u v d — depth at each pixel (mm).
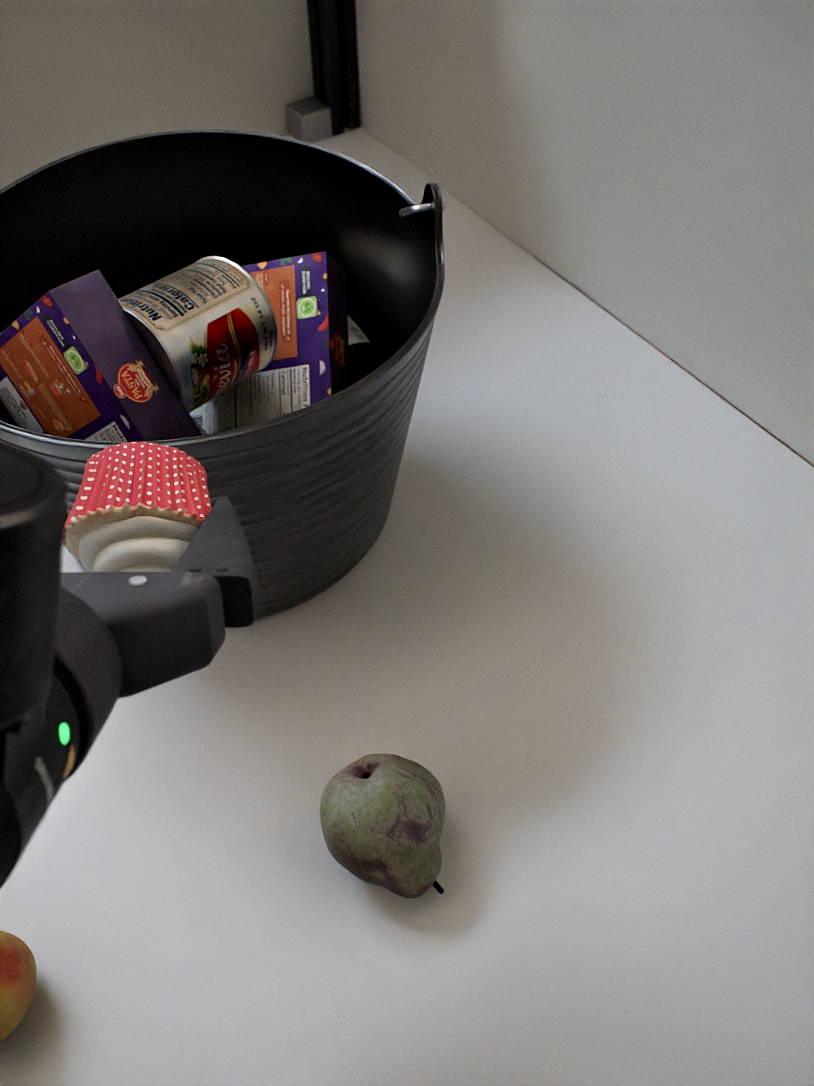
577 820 618
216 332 586
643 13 743
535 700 672
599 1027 542
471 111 975
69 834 614
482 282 972
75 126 1004
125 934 575
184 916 581
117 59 985
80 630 286
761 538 762
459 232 1027
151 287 587
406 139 1097
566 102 857
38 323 552
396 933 574
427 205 626
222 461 534
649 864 600
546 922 578
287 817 620
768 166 713
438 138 1044
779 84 675
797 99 668
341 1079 526
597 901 586
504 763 643
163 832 614
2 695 212
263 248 771
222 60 1051
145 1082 526
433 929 576
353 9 1059
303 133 1126
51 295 532
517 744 651
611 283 918
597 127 839
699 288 827
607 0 767
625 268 892
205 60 1040
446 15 939
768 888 590
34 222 698
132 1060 533
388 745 651
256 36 1056
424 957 566
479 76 940
